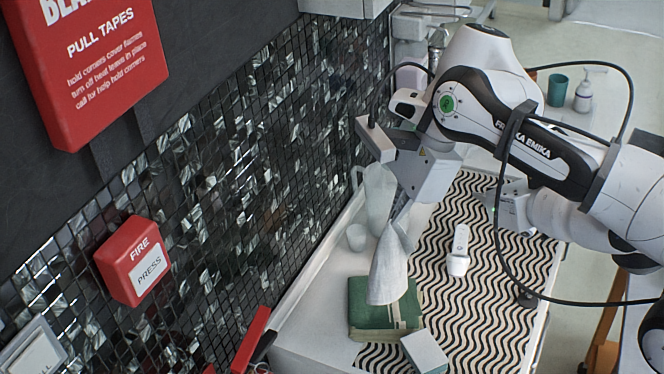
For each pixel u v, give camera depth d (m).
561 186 0.685
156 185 0.830
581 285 2.367
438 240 1.430
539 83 3.617
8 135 0.588
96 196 0.726
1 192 0.594
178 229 0.899
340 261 1.404
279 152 1.136
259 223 1.126
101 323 0.779
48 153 0.644
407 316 1.251
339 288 1.340
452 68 0.785
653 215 0.631
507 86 0.781
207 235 0.975
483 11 4.129
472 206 1.513
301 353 1.210
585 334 2.178
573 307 2.285
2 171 0.590
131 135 0.766
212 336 1.057
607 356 1.846
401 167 0.986
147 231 0.763
